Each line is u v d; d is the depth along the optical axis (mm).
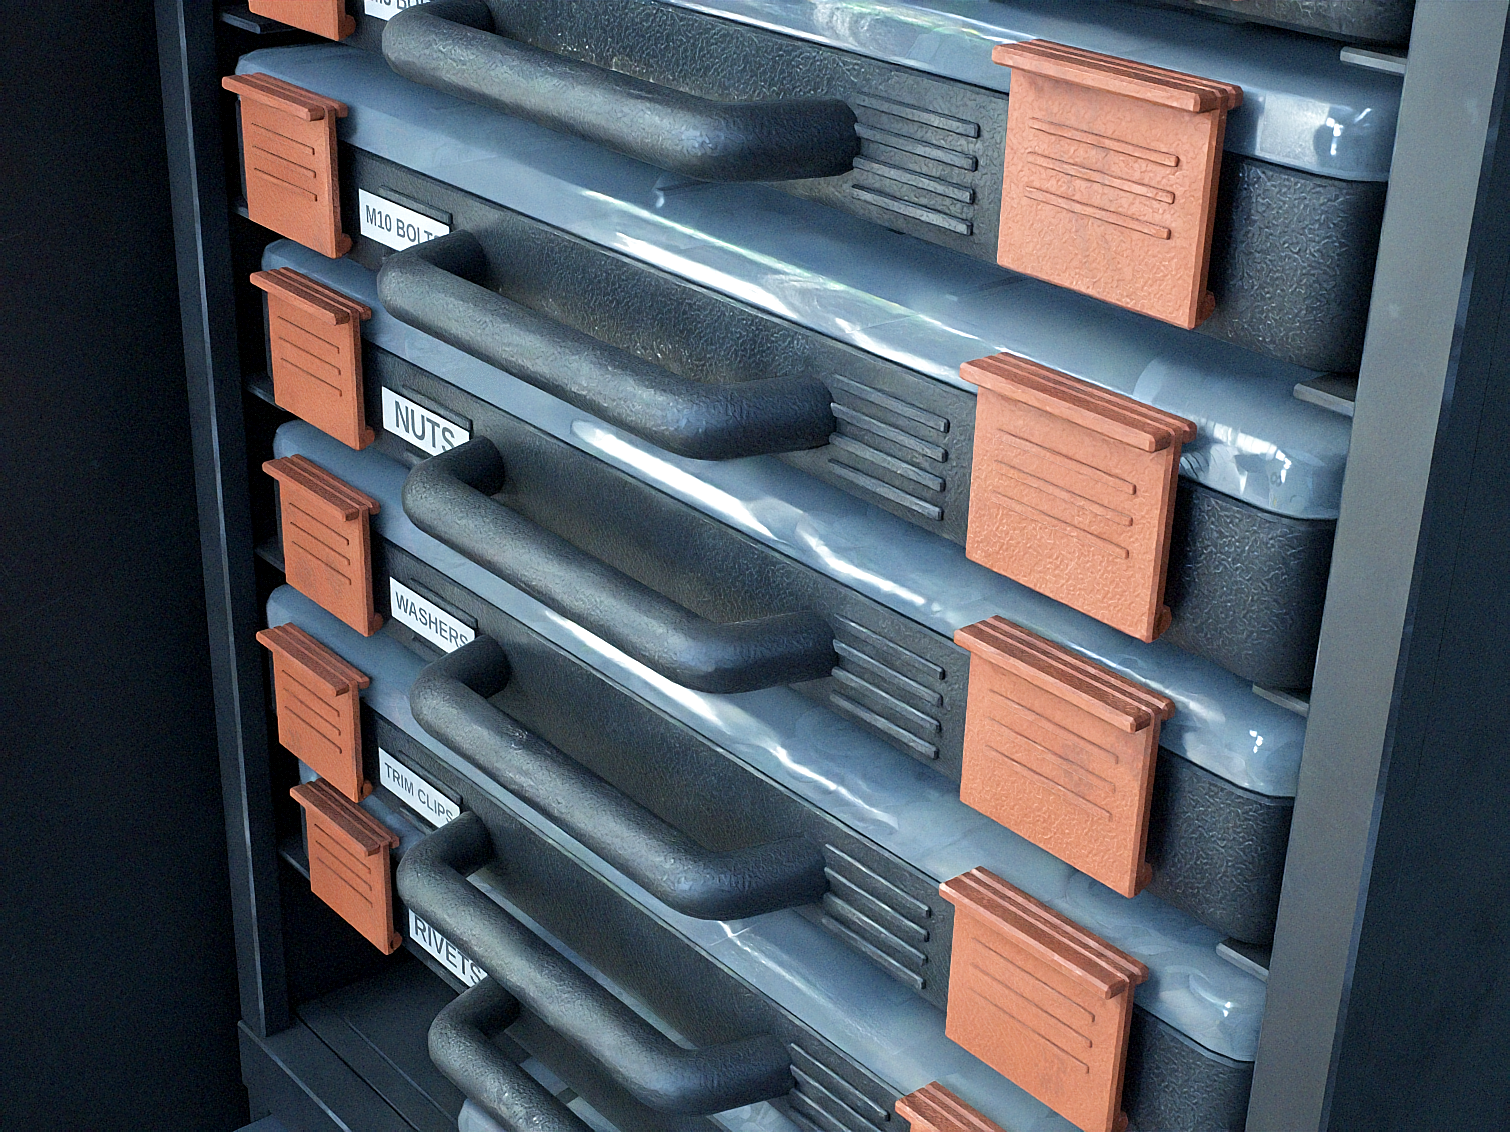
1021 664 450
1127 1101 476
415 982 864
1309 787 401
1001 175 441
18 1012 804
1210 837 440
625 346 544
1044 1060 481
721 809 568
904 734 504
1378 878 399
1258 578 407
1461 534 375
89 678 775
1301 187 386
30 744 769
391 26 542
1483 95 339
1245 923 440
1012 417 433
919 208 460
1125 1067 474
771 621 515
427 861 640
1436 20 342
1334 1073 415
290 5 625
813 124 465
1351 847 397
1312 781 400
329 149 616
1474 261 348
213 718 815
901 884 518
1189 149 392
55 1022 816
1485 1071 460
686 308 520
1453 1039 444
